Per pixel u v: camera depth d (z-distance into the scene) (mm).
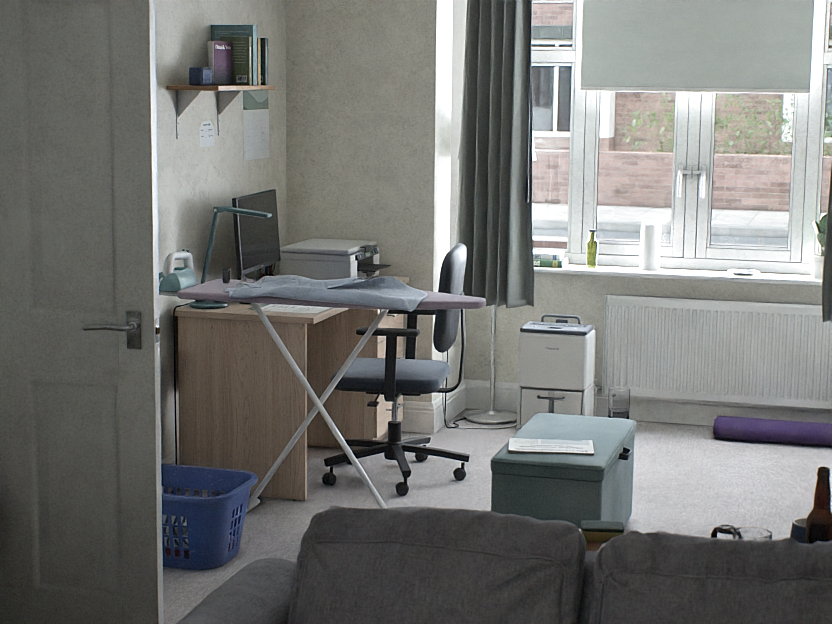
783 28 7176
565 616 2956
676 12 7301
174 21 6077
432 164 7126
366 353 6874
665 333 7482
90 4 4038
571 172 7665
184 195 6250
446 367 6497
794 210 7385
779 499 6215
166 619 4776
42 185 4137
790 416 7409
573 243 7705
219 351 6117
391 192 7201
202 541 5214
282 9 7177
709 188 7488
